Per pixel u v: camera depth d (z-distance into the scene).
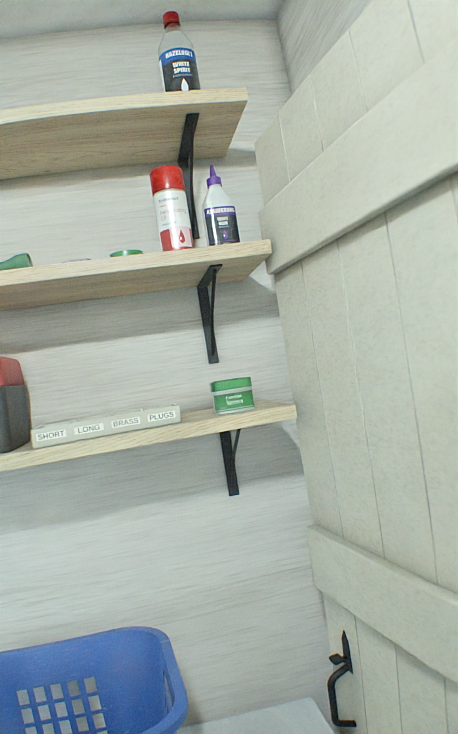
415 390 0.656
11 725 0.915
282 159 0.902
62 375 1.097
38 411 1.088
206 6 1.105
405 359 0.666
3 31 1.054
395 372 0.689
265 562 1.169
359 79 0.660
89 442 0.863
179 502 1.137
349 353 0.790
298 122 0.829
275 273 0.986
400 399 0.688
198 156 1.136
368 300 0.723
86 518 1.101
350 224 0.701
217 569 1.149
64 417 1.097
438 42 0.513
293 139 0.854
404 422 0.687
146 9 1.082
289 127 0.860
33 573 1.080
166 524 1.131
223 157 1.165
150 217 1.135
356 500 0.837
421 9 0.525
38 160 1.020
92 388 1.108
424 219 0.593
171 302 1.140
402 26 0.559
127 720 0.963
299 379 0.968
